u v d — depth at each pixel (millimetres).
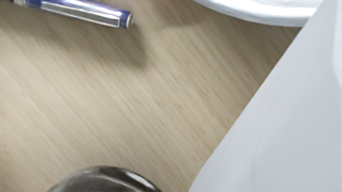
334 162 51
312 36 73
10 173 349
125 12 270
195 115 293
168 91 291
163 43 280
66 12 272
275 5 198
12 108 325
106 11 270
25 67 310
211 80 281
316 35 70
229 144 96
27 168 343
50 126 323
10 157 343
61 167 335
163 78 289
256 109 87
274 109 72
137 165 318
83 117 314
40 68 307
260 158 67
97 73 298
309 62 66
